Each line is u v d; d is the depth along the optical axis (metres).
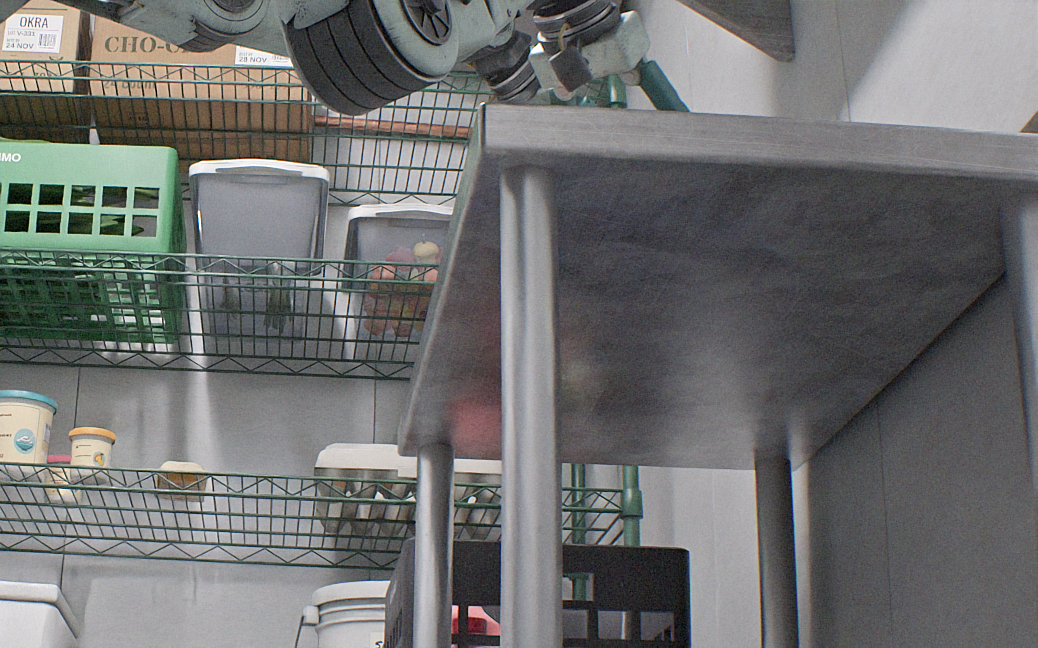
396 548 2.889
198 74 2.836
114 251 2.594
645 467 2.677
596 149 1.132
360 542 2.897
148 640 2.860
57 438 3.000
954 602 1.364
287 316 3.054
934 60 1.459
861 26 1.668
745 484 2.069
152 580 2.897
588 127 1.138
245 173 2.638
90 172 2.677
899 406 1.530
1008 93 1.289
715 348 1.462
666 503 2.511
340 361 2.985
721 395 1.580
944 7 1.433
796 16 1.905
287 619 2.858
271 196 2.640
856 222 1.195
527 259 1.127
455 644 1.817
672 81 2.574
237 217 2.830
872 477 1.596
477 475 2.509
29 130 2.971
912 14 1.516
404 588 1.845
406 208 2.637
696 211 1.201
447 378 1.587
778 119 1.132
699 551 2.288
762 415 1.628
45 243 2.638
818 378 1.516
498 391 1.612
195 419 2.996
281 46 1.565
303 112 2.836
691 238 1.246
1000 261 1.237
